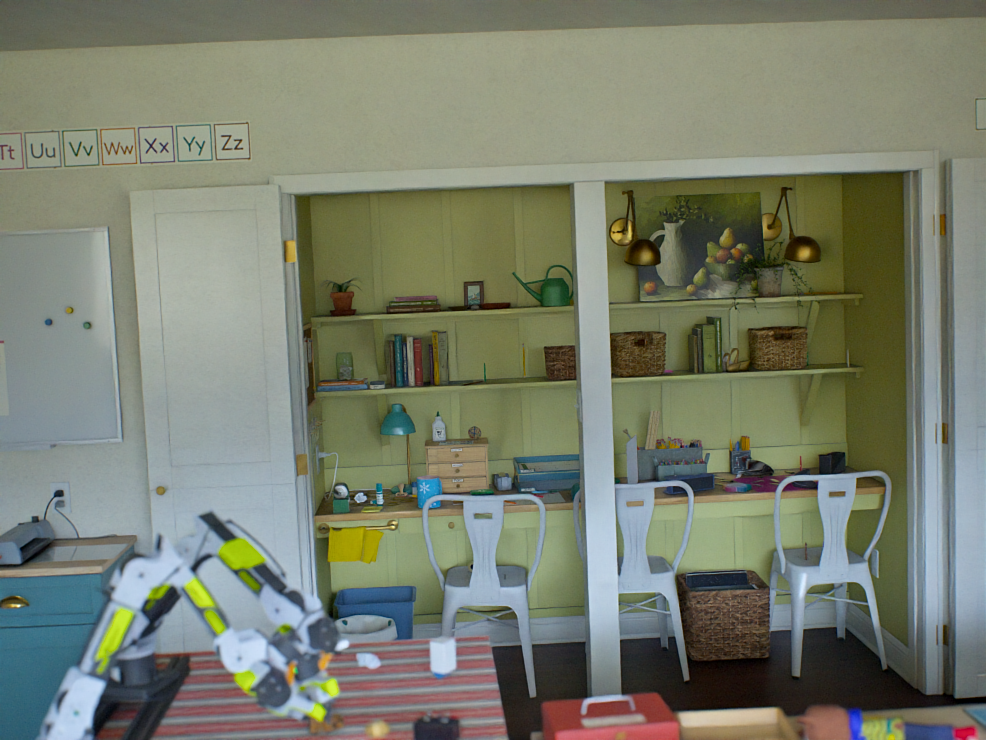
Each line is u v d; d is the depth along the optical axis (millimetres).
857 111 4542
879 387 5150
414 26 4295
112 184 4453
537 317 5503
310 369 5031
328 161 4478
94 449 4536
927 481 4664
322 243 5434
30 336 4478
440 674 2747
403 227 5443
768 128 4534
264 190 4376
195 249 4394
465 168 4486
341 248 5439
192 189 4367
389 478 5521
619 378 5285
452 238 5456
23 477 4534
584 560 4737
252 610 4519
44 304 4470
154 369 4420
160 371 4421
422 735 2393
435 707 2583
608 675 4680
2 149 4423
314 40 4437
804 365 5351
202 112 4443
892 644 5093
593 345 4564
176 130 4444
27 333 4477
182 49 4420
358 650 2994
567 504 5026
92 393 4506
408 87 4466
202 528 2495
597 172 4508
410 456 5535
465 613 5591
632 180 4544
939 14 4445
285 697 2326
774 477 5385
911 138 4560
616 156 4520
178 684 2746
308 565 4594
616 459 5557
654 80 4501
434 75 4466
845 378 5582
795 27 4505
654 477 5479
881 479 5174
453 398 5514
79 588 4095
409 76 4463
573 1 3991
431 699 2632
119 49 4411
